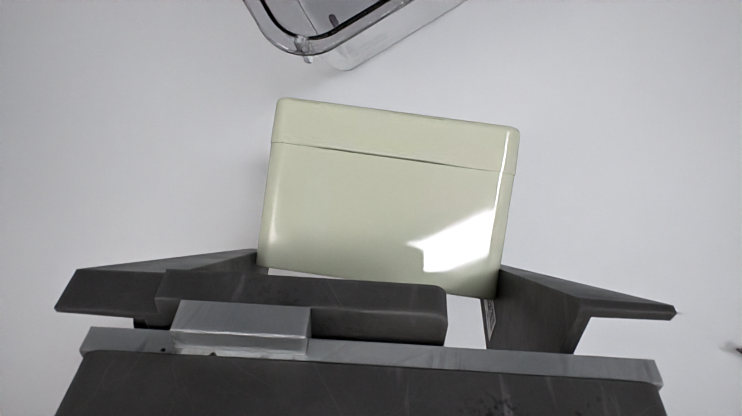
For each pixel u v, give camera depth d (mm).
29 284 305
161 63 305
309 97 301
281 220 179
